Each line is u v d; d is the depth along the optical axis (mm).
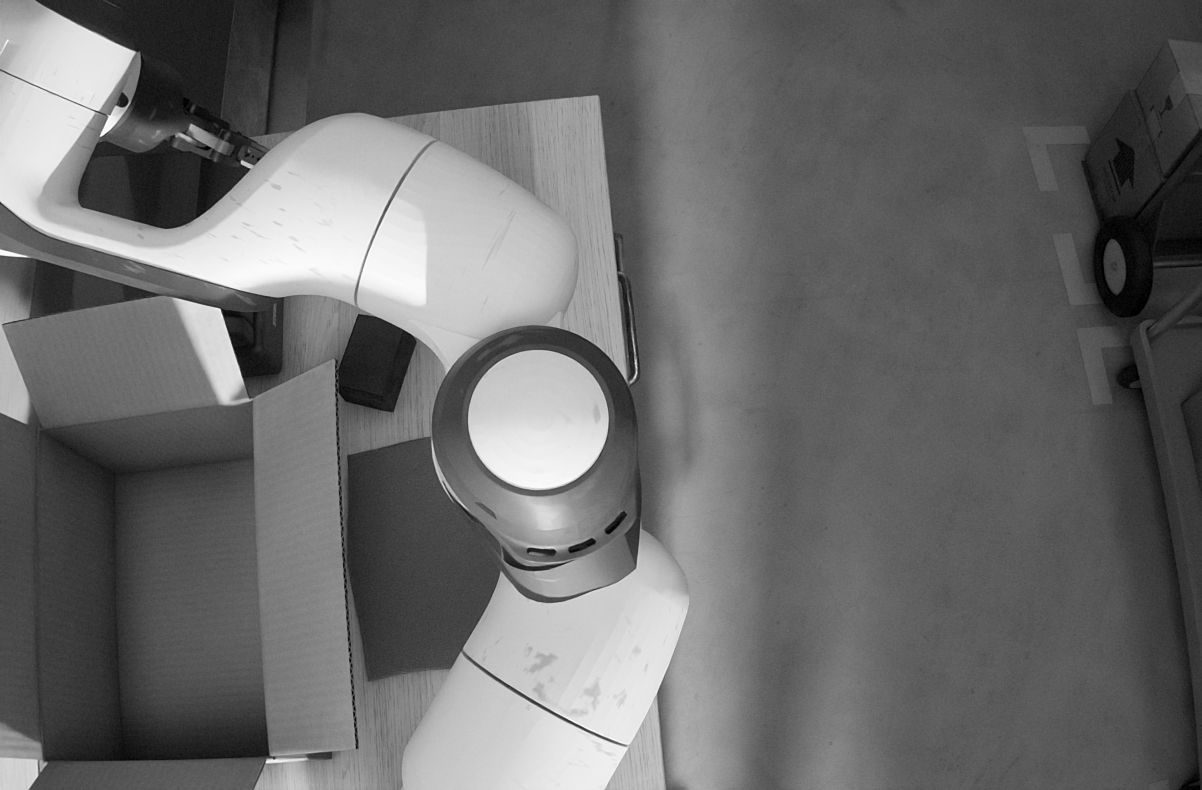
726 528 1884
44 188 592
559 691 544
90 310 806
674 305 2020
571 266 601
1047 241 2030
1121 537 1837
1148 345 1774
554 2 2261
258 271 587
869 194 2077
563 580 545
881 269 2025
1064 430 1907
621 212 2087
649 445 1938
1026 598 1814
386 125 589
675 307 2019
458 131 1122
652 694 579
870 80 2163
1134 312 1863
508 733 540
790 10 2228
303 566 776
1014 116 2124
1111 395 1924
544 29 2238
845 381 1958
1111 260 1912
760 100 2156
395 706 938
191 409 867
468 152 1112
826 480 1902
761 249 2049
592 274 1061
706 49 2202
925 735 1751
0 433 808
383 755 925
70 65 572
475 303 580
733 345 1990
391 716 936
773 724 1773
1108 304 1939
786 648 1813
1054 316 1979
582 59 2207
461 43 2237
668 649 580
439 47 2237
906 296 2005
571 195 1090
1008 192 2067
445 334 596
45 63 565
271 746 768
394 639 954
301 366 1045
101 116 614
